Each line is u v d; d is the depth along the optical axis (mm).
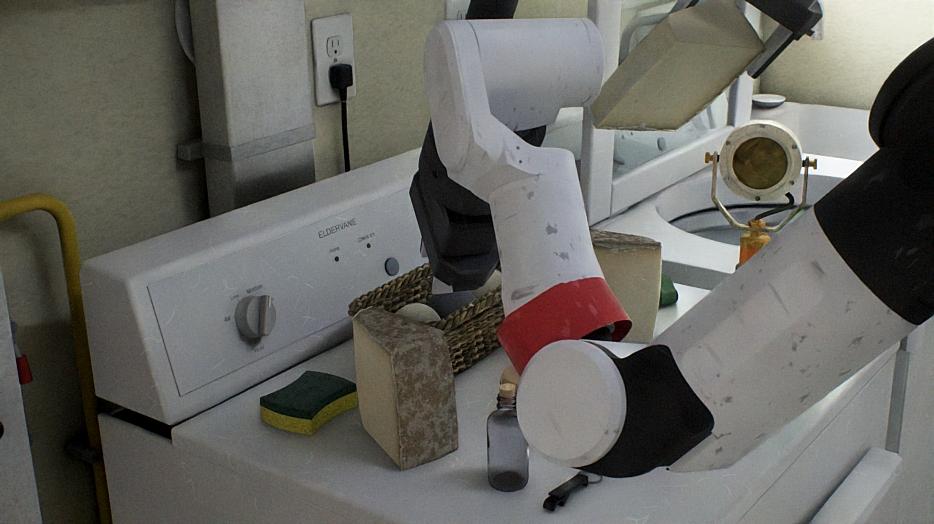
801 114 2865
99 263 1249
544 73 827
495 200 811
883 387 1431
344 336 1451
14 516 1247
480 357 1374
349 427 1233
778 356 661
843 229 639
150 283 1236
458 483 1120
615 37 1745
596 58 838
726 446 695
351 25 1700
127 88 1409
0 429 1141
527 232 788
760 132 1352
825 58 2850
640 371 700
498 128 796
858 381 1323
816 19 1050
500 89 823
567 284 773
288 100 1527
